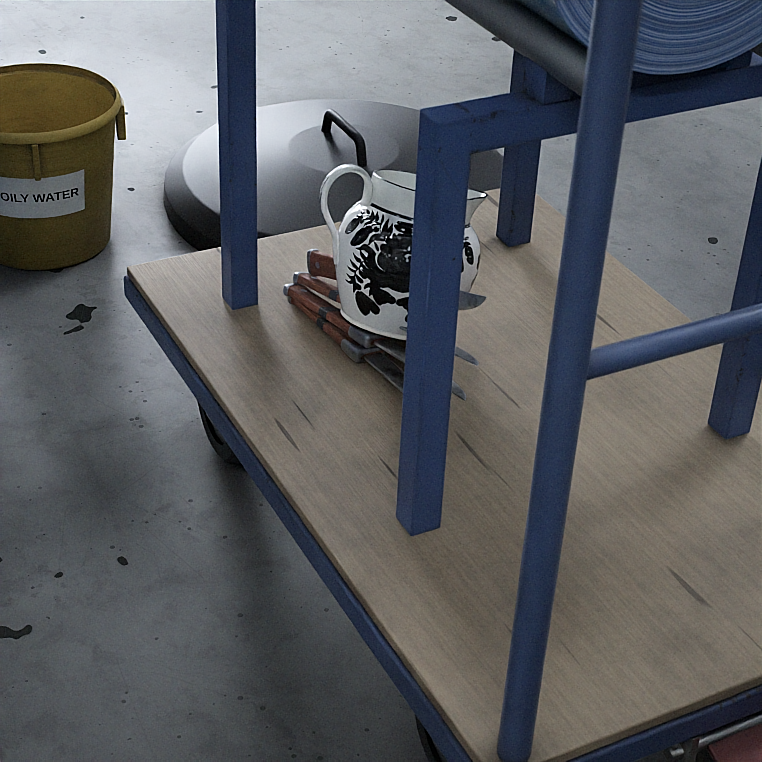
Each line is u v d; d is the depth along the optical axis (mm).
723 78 1192
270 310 1599
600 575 1278
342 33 2734
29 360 1841
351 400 1471
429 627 1218
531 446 1422
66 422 1741
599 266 864
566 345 893
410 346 1218
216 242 2037
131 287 1651
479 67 2632
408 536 1309
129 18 2751
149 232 2110
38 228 1968
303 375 1503
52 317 1922
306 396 1473
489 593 1254
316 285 1577
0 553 1553
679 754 1199
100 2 2809
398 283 1468
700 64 1112
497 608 1239
